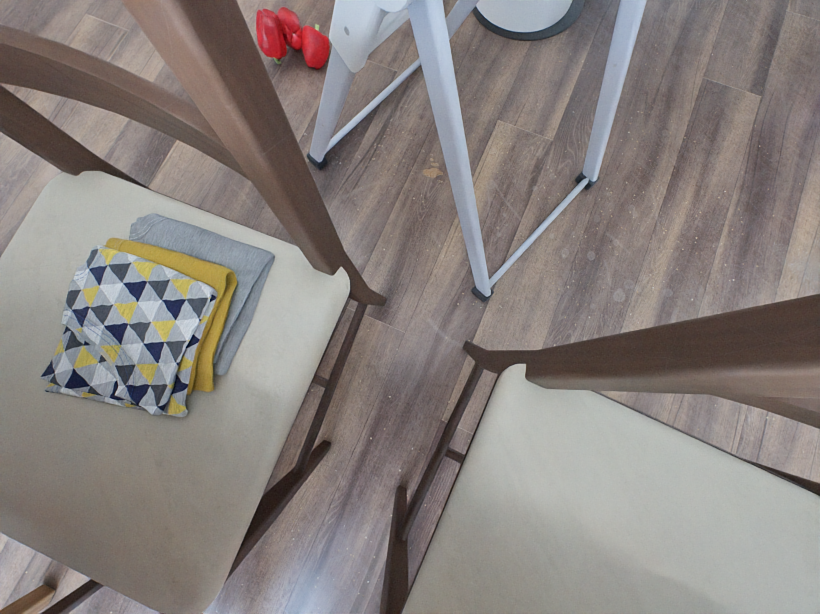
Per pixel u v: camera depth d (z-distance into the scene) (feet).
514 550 0.896
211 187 2.819
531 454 0.940
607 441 0.944
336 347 2.559
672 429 1.006
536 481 0.926
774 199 2.698
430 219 2.728
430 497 2.358
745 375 0.379
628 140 2.818
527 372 1.011
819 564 0.876
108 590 2.295
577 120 2.861
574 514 0.906
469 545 0.916
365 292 1.695
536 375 0.935
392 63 3.000
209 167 2.853
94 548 0.923
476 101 2.914
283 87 2.979
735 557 0.880
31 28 3.150
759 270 2.598
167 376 0.914
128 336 0.948
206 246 1.037
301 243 0.857
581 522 0.901
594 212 2.710
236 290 1.008
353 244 2.704
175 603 0.912
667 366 0.486
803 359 0.323
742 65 2.923
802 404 0.492
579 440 0.943
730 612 0.857
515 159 2.808
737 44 2.962
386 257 2.678
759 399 0.531
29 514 0.940
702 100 2.870
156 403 0.910
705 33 2.989
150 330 0.939
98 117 2.963
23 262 1.072
